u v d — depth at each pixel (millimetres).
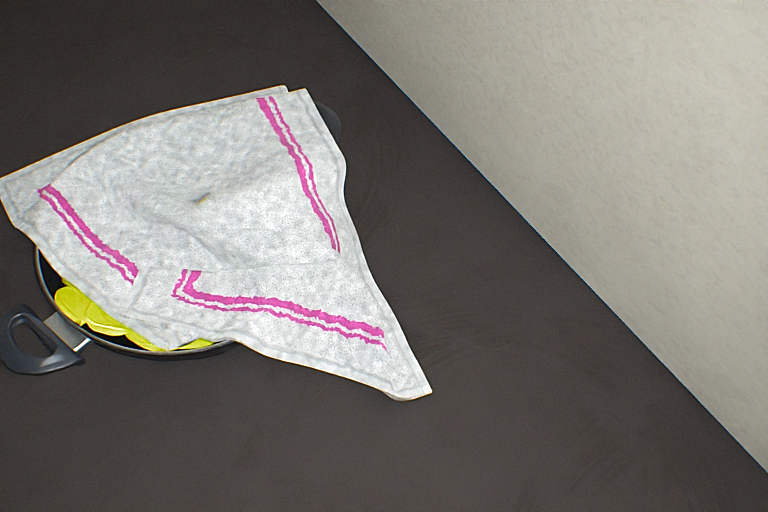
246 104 1037
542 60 866
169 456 894
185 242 964
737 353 826
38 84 1162
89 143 1103
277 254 929
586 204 918
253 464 889
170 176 1008
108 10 1234
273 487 876
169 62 1181
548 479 878
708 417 910
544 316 974
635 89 774
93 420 915
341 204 1000
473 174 1077
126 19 1224
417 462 888
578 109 854
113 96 1150
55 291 950
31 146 1107
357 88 1153
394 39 1096
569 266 1007
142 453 896
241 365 946
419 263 1011
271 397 927
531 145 952
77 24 1220
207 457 893
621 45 763
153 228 984
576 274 1002
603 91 811
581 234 952
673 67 724
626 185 847
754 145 691
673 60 720
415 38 1052
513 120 958
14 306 914
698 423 907
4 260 1019
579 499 867
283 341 915
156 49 1193
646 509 861
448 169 1082
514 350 952
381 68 1163
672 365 924
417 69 1083
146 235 981
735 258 768
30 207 995
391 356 945
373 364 917
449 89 1041
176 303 935
